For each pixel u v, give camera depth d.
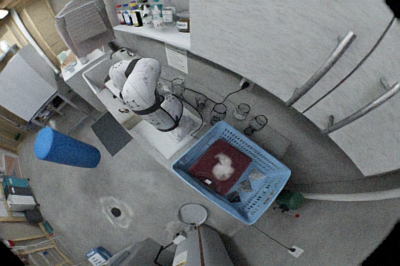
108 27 0.903
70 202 1.119
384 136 0.067
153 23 0.433
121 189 1.318
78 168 1.400
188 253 0.565
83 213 1.073
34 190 1.047
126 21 0.543
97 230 0.973
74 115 1.839
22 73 0.500
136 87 0.273
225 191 0.499
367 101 0.085
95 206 1.160
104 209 1.157
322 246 0.204
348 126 0.137
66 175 1.322
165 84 0.917
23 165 1.235
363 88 0.083
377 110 0.072
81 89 1.277
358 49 0.059
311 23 0.088
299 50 0.134
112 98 0.865
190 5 0.179
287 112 0.575
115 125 1.733
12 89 0.462
